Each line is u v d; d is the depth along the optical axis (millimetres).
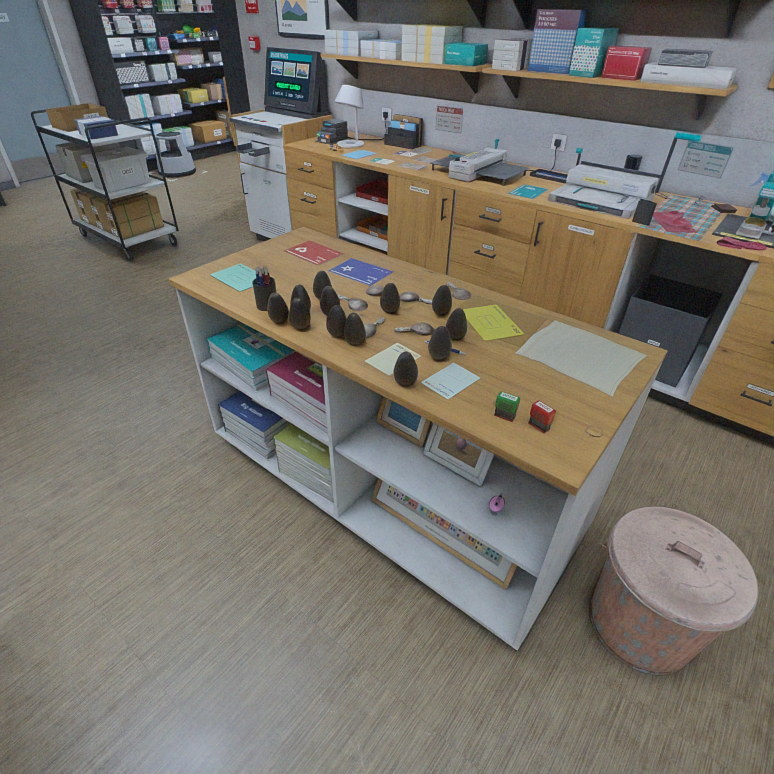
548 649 1698
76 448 2432
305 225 3791
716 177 2566
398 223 3213
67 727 1512
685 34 2390
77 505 2163
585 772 1430
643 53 2383
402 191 3074
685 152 2598
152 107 6204
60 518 2109
